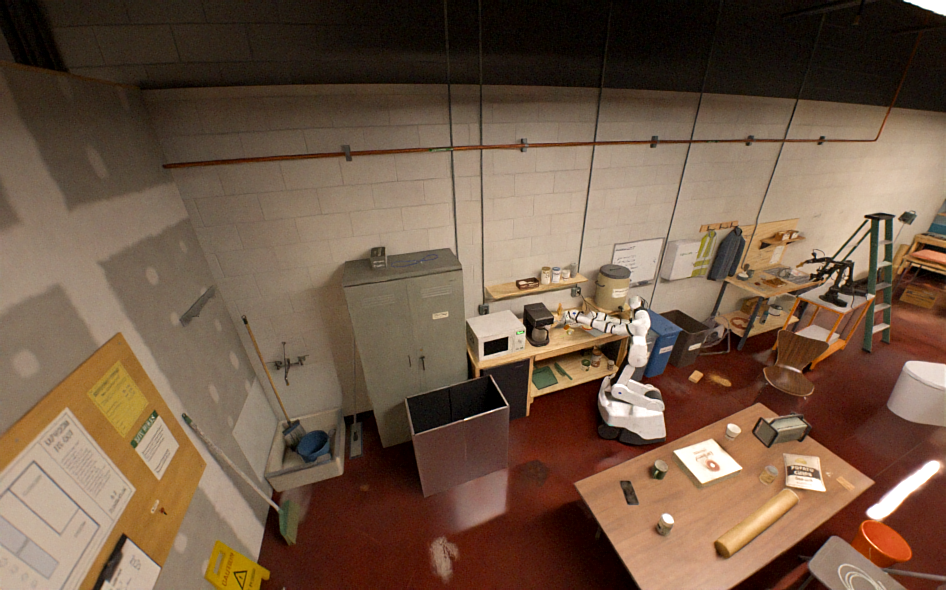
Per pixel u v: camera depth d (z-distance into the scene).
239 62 1.863
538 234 3.072
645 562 1.571
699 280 4.170
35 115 1.116
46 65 1.514
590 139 2.821
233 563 1.826
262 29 1.832
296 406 3.027
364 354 2.499
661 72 2.758
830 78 3.423
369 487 2.682
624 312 3.368
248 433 2.424
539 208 2.955
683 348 3.798
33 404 0.978
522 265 3.166
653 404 2.874
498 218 2.867
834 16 3.081
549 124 2.647
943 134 4.742
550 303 3.496
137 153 1.683
